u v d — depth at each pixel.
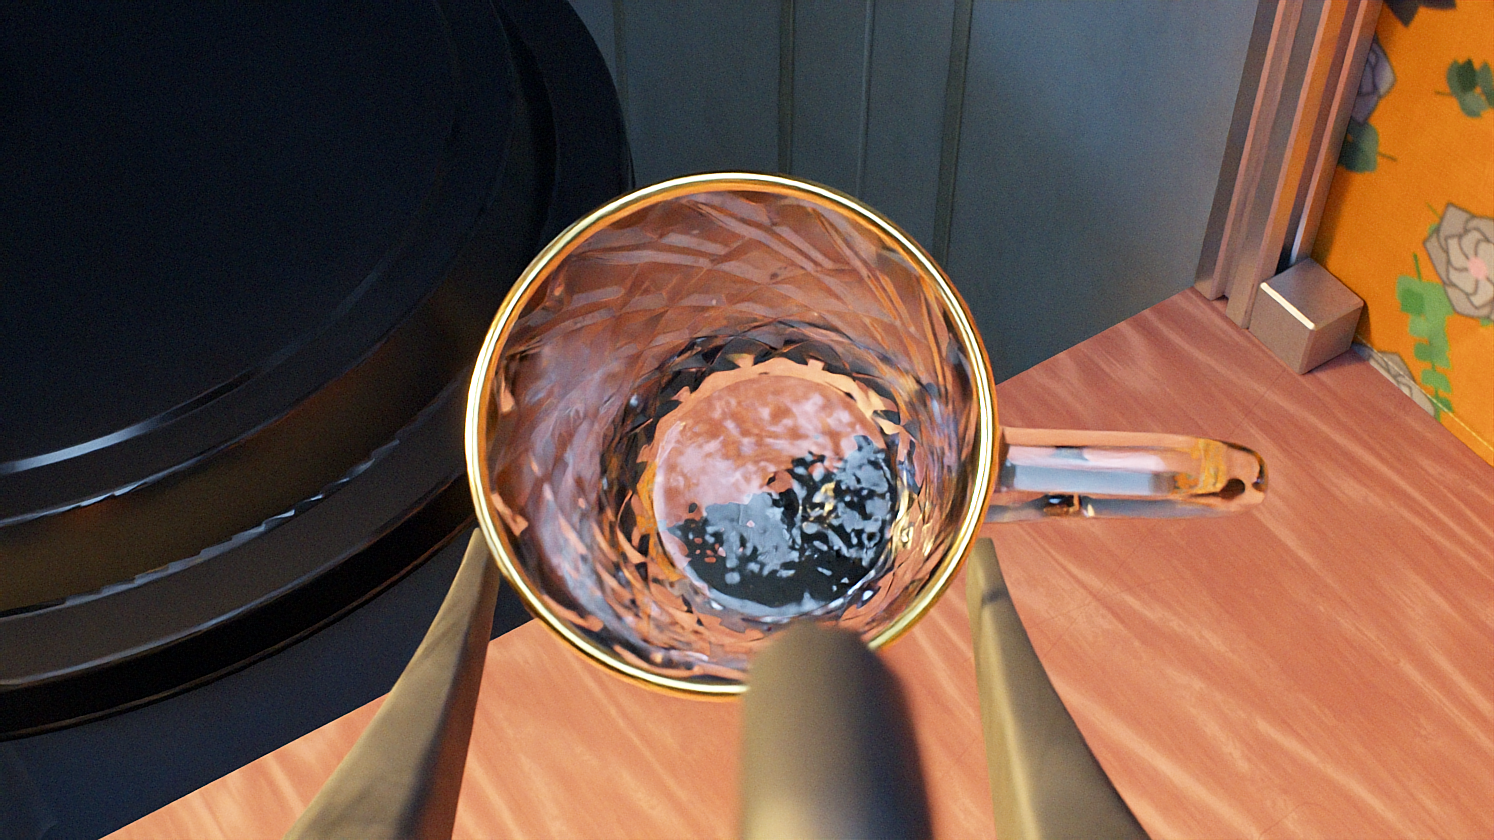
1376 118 0.719
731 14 1.253
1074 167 1.010
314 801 0.267
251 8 0.941
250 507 0.777
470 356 0.838
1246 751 0.663
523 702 0.678
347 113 0.891
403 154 0.872
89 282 0.821
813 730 0.071
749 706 0.079
